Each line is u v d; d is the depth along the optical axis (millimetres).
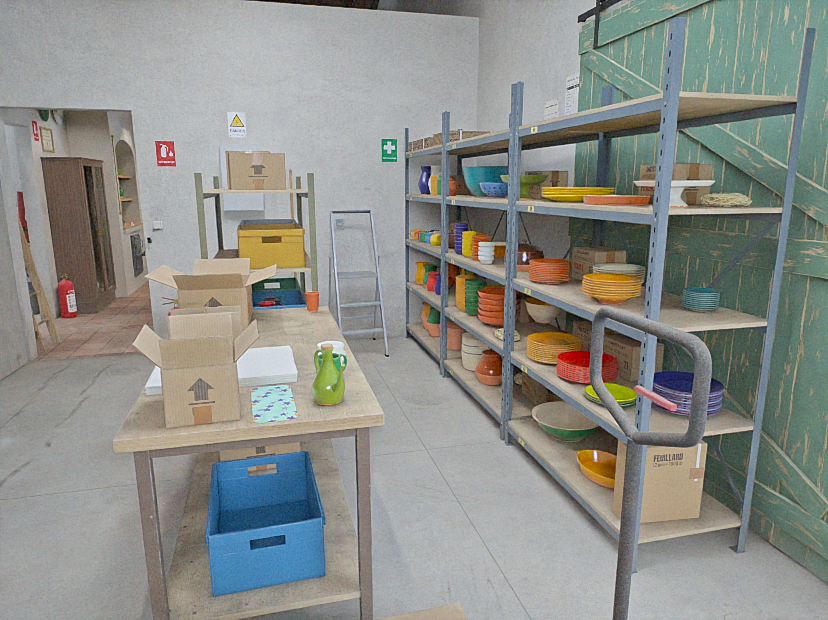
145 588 2153
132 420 1653
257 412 1704
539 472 3017
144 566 2278
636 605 2061
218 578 1814
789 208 2063
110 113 7449
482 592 2129
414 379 4467
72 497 2784
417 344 5449
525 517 2609
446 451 3257
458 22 5260
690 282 2765
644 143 3039
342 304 5033
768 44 2273
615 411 1283
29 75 4524
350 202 5353
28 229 6273
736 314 2267
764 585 2163
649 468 2274
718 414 2351
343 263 5454
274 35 4901
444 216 4254
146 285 8710
